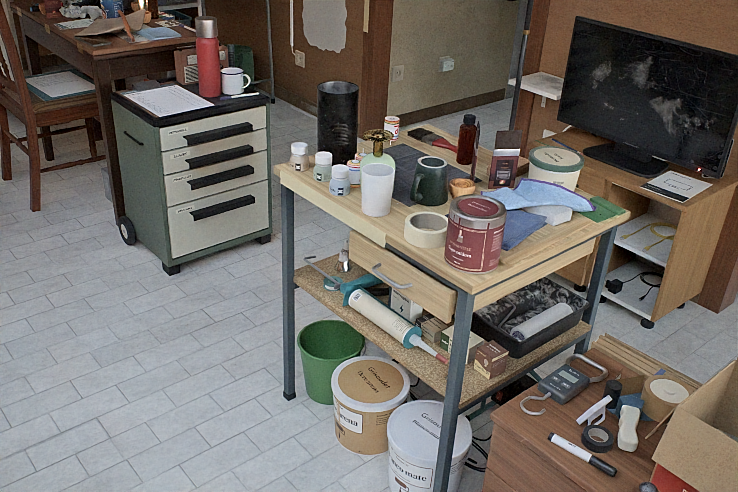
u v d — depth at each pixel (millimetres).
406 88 4130
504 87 4705
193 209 2669
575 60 2610
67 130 3467
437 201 1667
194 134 2535
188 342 2400
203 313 2544
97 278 2703
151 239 2758
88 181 3405
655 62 2382
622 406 1445
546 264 1651
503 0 4357
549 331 1745
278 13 4304
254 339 2431
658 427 1286
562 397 1485
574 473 1338
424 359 1699
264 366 2313
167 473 1919
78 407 2115
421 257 1483
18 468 1910
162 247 2694
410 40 3998
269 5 4351
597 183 2508
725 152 2293
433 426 1849
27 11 3087
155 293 2636
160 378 2241
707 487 1191
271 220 2939
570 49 2614
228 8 4717
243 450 2001
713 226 2511
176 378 2244
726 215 2554
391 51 3941
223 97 2617
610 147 2638
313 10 4037
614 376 1584
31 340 2371
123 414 2099
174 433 2044
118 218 3011
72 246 2892
